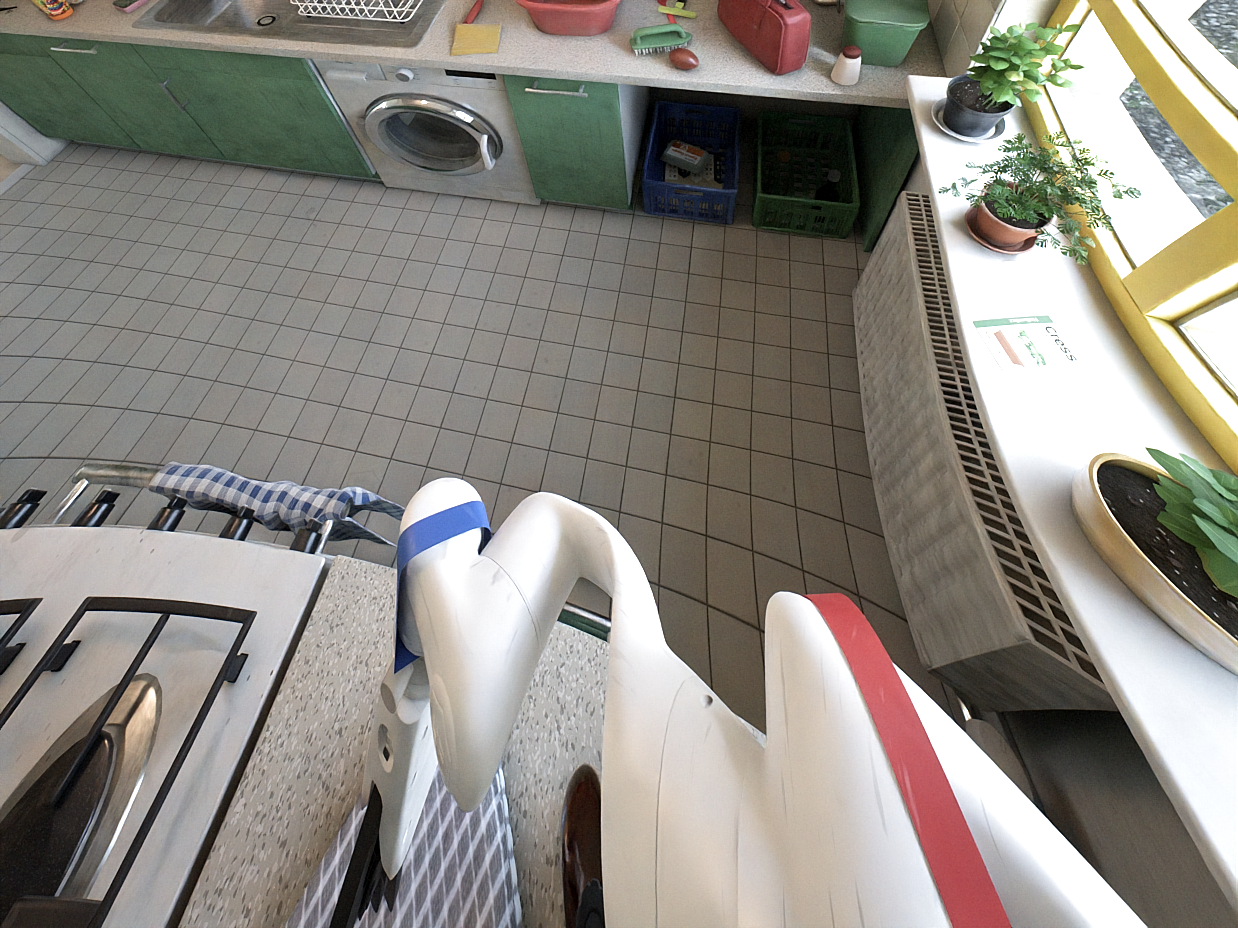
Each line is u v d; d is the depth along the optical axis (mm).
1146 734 811
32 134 2727
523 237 2317
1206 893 1074
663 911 442
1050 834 440
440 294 2176
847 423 1774
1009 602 1027
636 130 2275
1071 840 1331
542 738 857
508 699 540
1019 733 1384
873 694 436
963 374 1218
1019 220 1098
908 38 1548
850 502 1651
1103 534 828
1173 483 807
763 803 442
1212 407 932
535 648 561
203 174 2676
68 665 975
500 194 2394
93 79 2317
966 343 1031
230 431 1898
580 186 2185
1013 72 1186
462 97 1995
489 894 781
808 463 1712
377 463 1797
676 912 439
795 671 446
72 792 903
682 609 1545
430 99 2013
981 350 1021
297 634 949
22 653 994
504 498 1709
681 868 441
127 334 2159
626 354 1973
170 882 875
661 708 472
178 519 1081
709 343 1975
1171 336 985
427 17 1965
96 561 1029
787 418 1795
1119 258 1068
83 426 1970
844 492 1664
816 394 1836
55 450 1941
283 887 851
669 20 1851
